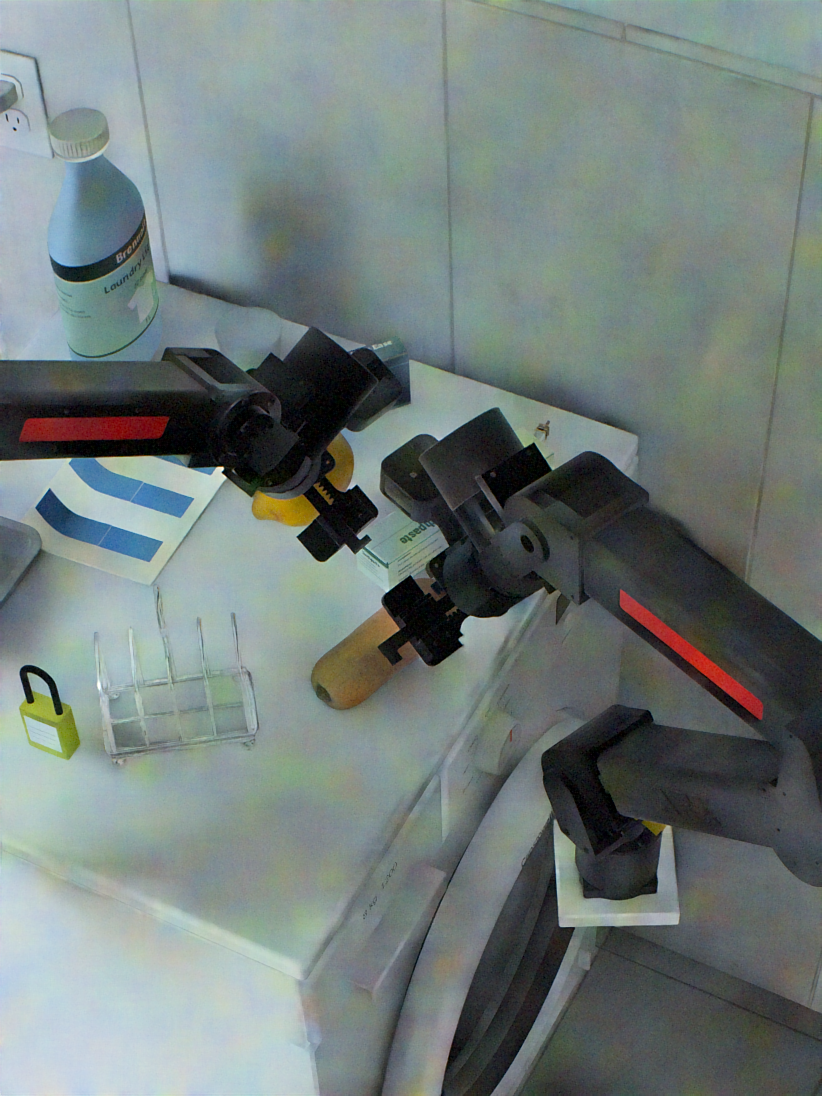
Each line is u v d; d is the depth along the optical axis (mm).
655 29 1497
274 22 1664
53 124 1670
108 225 1723
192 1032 1735
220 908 1573
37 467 1815
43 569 1754
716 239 1629
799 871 1241
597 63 1544
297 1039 1644
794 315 1651
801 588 1907
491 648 1679
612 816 1433
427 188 1737
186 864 1594
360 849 1590
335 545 1595
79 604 1732
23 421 1274
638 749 1394
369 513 1586
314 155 1768
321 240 1850
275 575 1733
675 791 1347
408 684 1666
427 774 1626
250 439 1410
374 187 1766
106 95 1827
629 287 1717
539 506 1270
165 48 1746
